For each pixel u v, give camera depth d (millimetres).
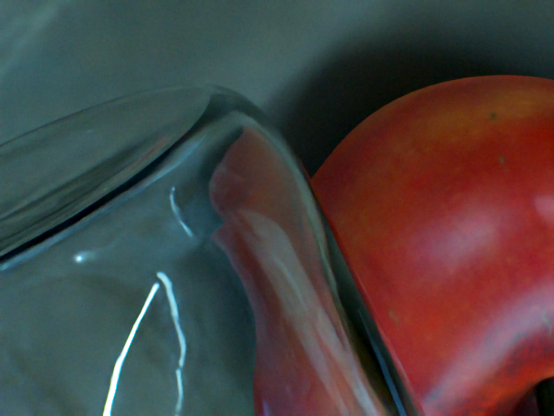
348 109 229
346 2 220
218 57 220
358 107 229
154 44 217
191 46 219
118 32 215
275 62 223
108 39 215
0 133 219
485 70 230
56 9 212
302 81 225
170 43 218
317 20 221
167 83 221
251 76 223
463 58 229
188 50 219
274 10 219
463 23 226
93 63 217
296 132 229
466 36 227
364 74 226
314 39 222
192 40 218
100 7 213
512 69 231
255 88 224
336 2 220
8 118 218
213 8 216
